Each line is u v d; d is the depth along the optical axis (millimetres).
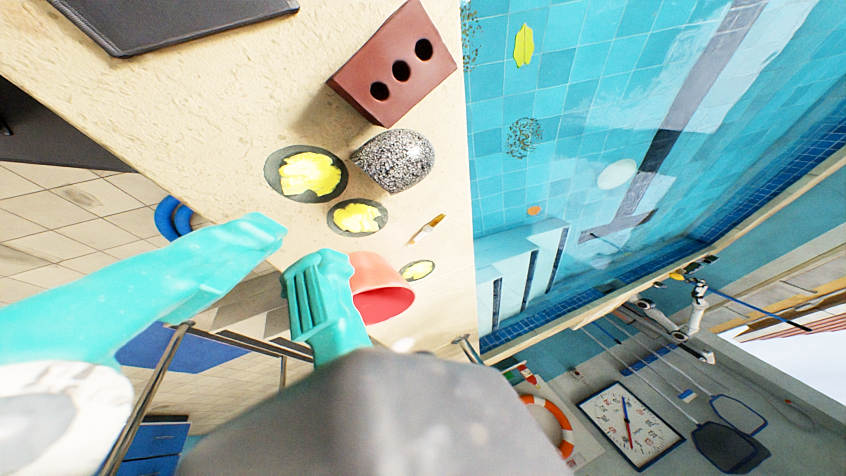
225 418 2397
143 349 1299
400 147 176
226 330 1001
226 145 177
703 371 2358
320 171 216
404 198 279
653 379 2449
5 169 646
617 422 2185
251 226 66
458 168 278
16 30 114
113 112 144
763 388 2244
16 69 121
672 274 1729
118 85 137
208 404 2047
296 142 194
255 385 2132
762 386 2243
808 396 2035
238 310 1055
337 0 146
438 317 594
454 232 364
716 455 1836
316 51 159
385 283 242
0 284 832
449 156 261
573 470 1998
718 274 2082
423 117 219
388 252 338
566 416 2263
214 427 2452
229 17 130
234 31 140
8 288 850
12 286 850
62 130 491
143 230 884
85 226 807
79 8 111
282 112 176
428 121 224
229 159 184
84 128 144
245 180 199
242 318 1010
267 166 197
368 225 286
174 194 187
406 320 532
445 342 777
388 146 176
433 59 150
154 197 823
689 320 1852
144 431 1681
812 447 1902
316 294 74
